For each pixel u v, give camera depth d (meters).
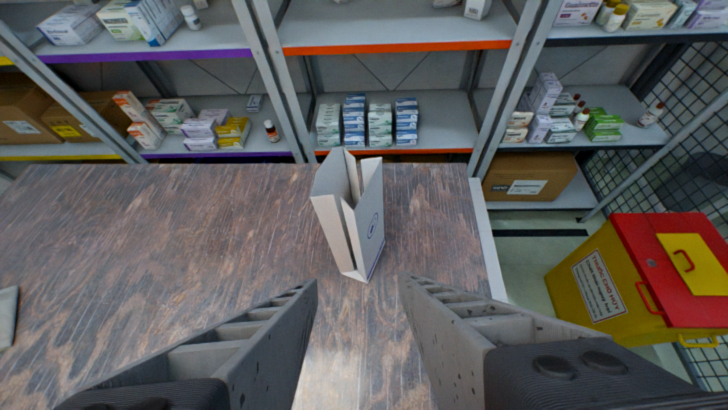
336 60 1.269
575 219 1.631
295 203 0.715
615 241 0.969
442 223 0.666
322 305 0.569
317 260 0.625
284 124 1.043
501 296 0.568
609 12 0.777
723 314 0.782
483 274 0.592
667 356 1.229
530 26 0.753
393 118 1.252
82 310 0.582
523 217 1.652
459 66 1.285
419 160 1.538
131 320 0.567
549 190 1.428
